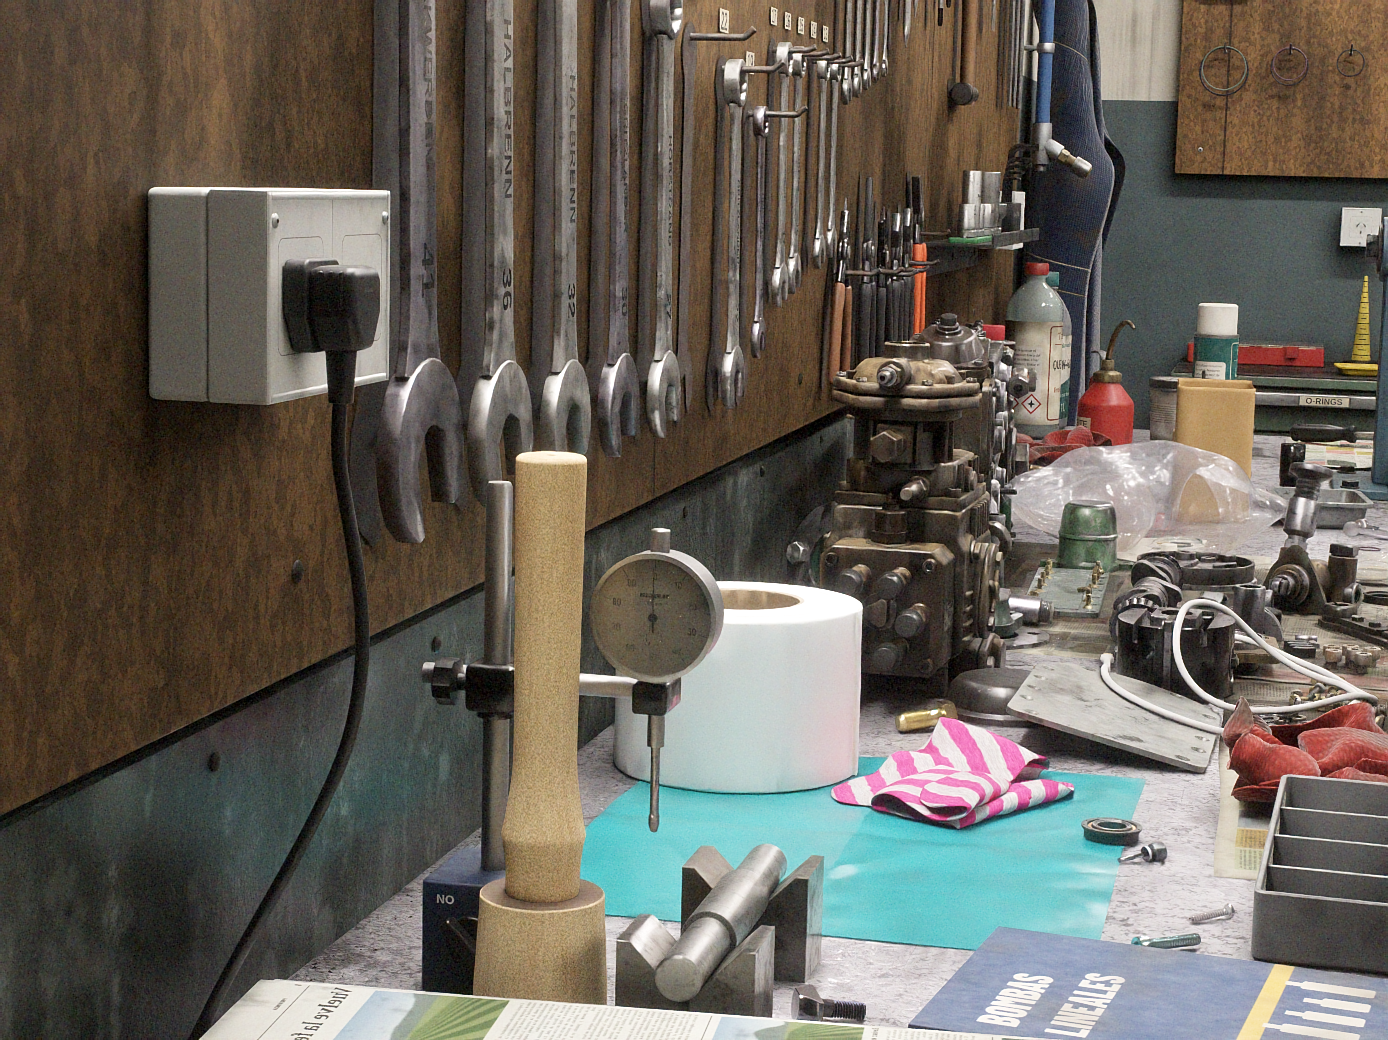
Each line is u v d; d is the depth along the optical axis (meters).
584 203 1.450
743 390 1.911
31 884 0.873
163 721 0.930
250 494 0.997
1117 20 5.084
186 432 0.935
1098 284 4.182
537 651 1.023
